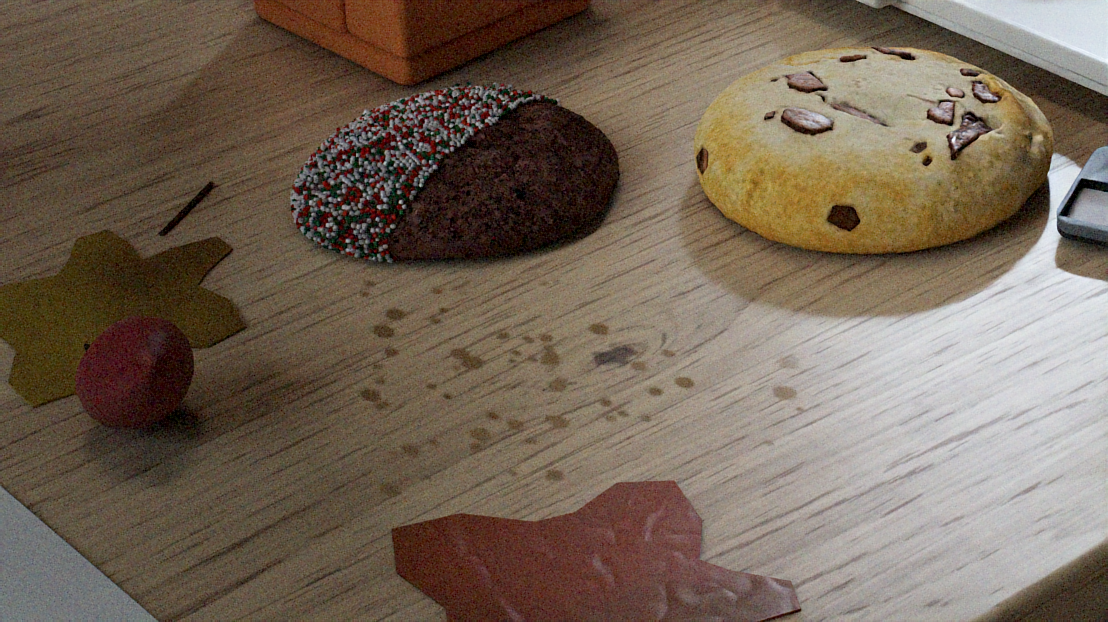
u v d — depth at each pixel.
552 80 0.699
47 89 0.693
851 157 0.624
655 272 0.615
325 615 0.505
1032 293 0.608
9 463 0.548
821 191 0.617
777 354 0.585
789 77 0.657
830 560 0.521
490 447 0.553
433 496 0.538
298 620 0.504
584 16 0.733
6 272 0.613
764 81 0.658
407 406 0.566
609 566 0.517
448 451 0.552
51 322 0.593
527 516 0.532
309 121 0.678
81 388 0.546
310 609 0.507
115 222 0.633
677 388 0.573
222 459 0.549
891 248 0.619
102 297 0.603
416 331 0.592
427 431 0.558
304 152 0.664
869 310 0.601
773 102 0.647
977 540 0.527
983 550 0.524
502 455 0.551
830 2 0.742
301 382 0.574
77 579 0.514
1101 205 0.633
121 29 0.724
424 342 0.588
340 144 0.642
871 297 0.606
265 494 0.539
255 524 0.530
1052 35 0.703
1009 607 0.510
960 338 0.591
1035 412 0.566
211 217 0.635
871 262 0.619
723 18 0.733
